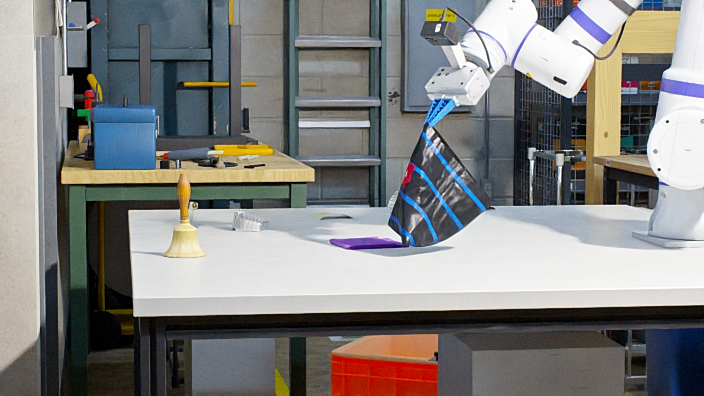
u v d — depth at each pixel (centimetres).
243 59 769.9
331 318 256.7
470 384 309.8
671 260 298.8
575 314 262.7
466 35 316.5
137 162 435.2
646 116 806.1
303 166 451.3
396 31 780.9
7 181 293.7
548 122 755.8
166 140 525.0
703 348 477.6
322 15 774.2
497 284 266.3
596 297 261.9
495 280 271.1
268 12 769.8
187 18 659.5
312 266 288.6
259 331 255.1
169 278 272.4
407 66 772.8
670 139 304.1
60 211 508.0
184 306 252.0
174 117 662.3
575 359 311.1
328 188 782.4
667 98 307.1
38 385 301.5
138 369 392.9
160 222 364.9
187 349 490.0
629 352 529.1
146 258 299.4
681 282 269.5
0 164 293.2
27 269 295.7
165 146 525.1
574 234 342.5
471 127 791.5
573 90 314.2
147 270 282.5
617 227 357.0
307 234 340.9
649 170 453.6
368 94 781.4
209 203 668.0
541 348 310.5
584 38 325.7
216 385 453.6
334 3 774.7
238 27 575.0
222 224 360.9
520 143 790.0
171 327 253.9
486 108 789.0
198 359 452.1
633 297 262.8
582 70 312.4
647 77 710.7
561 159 547.1
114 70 656.6
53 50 411.1
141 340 252.4
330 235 339.1
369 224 361.8
